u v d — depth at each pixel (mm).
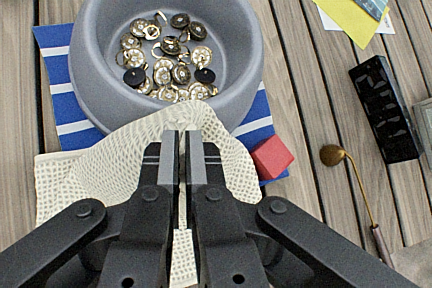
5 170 279
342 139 411
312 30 438
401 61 489
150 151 110
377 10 496
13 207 274
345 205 390
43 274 60
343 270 64
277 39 413
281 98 393
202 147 107
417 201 433
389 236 402
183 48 354
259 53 293
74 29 261
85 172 250
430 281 1328
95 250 75
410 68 493
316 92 413
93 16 252
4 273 57
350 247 70
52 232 68
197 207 80
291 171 375
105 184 231
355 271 64
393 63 481
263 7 418
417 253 1336
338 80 431
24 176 283
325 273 66
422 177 454
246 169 325
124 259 58
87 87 260
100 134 315
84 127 311
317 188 389
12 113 291
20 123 292
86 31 245
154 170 100
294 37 423
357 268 65
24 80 302
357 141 418
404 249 1316
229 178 324
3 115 288
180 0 342
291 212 80
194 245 91
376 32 483
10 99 293
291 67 410
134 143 167
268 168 320
